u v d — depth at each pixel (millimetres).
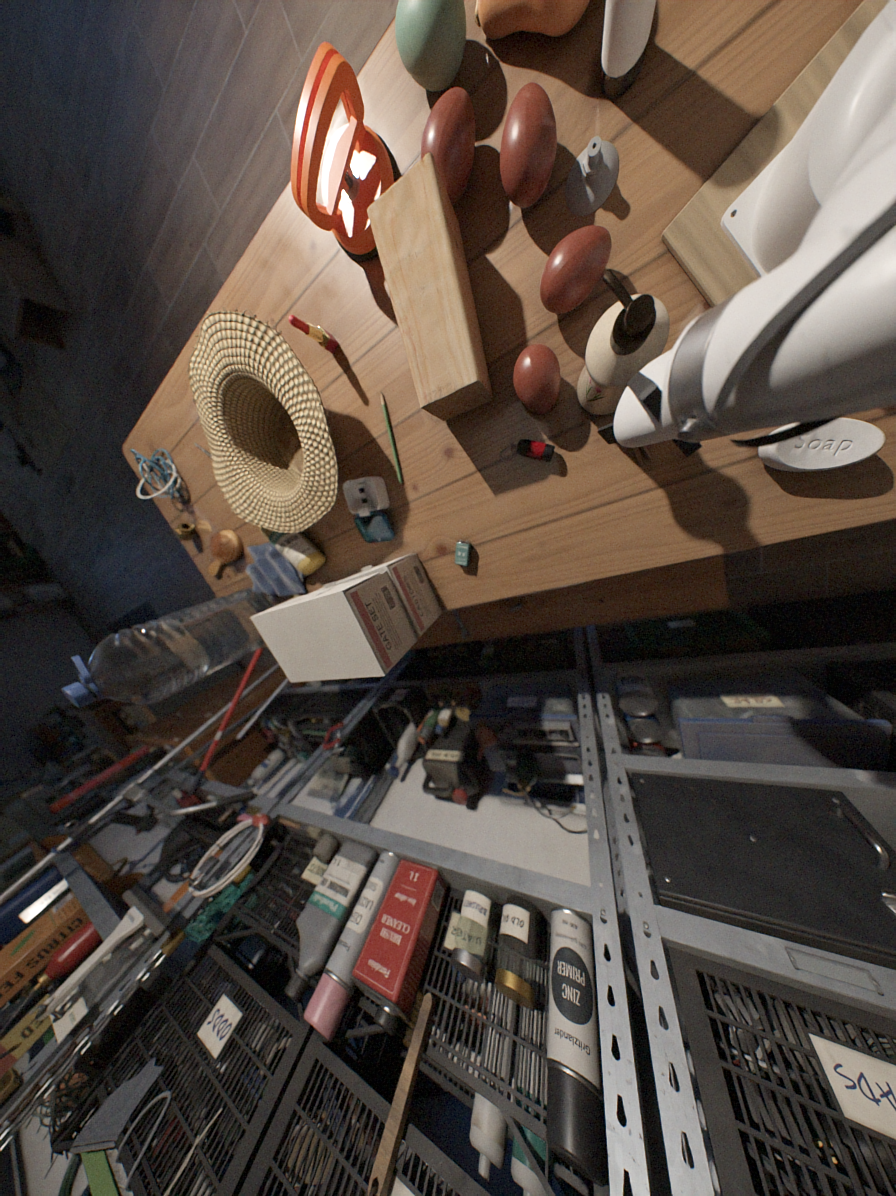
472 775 1009
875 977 305
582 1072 319
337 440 514
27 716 3675
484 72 281
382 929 504
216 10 879
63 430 2198
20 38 1129
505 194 311
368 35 784
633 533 399
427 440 453
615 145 271
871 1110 260
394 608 457
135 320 1500
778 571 934
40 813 1708
